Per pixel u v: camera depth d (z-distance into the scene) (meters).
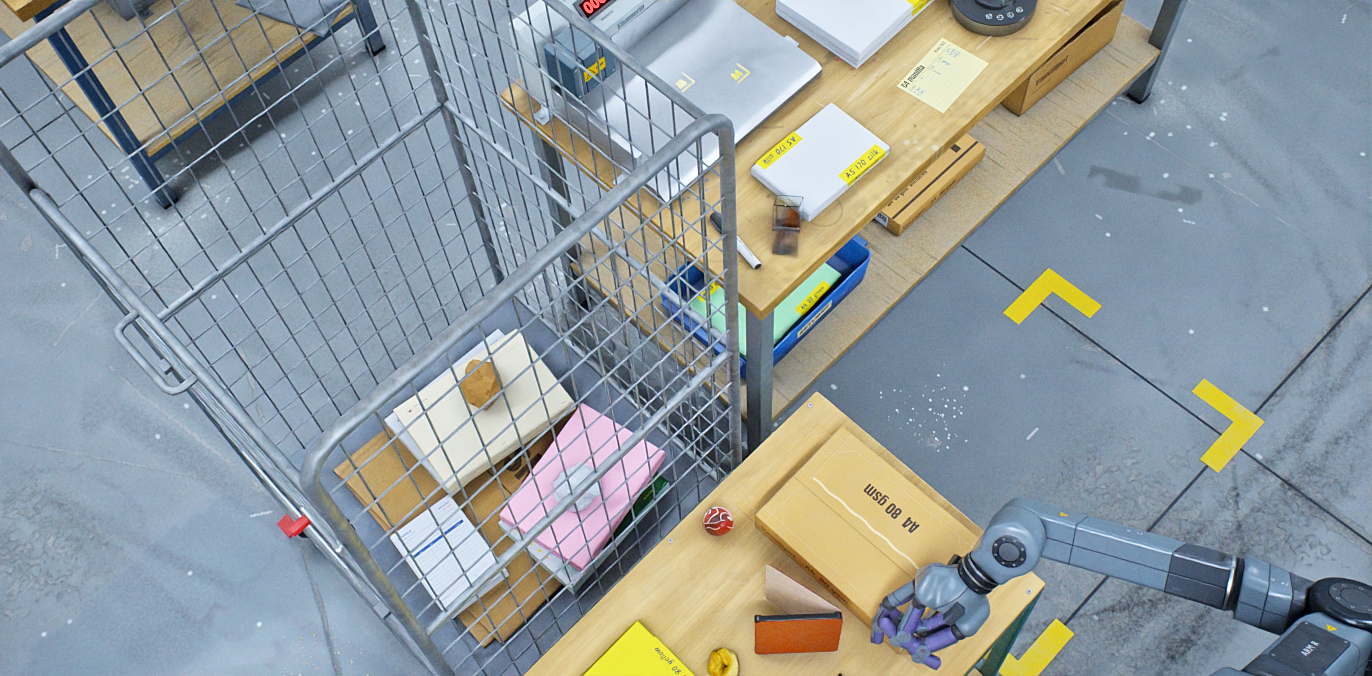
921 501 2.295
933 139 2.644
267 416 3.395
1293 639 1.823
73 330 3.563
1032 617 3.009
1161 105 3.661
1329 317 3.317
